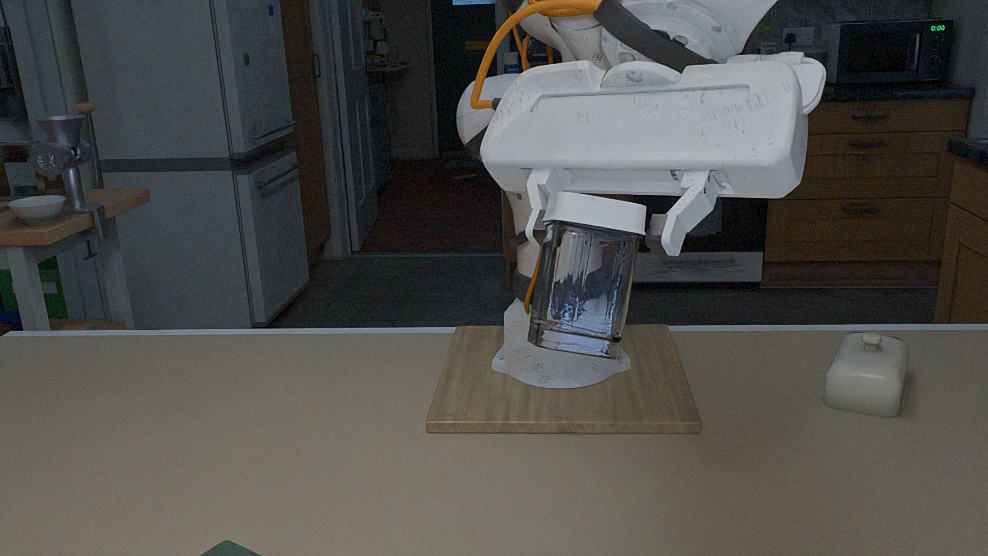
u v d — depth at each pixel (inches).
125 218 137.72
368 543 32.02
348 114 186.36
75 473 37.91
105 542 32.80
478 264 181.09
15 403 45.20
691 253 155.51
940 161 146.91
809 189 150.58
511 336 44.18
